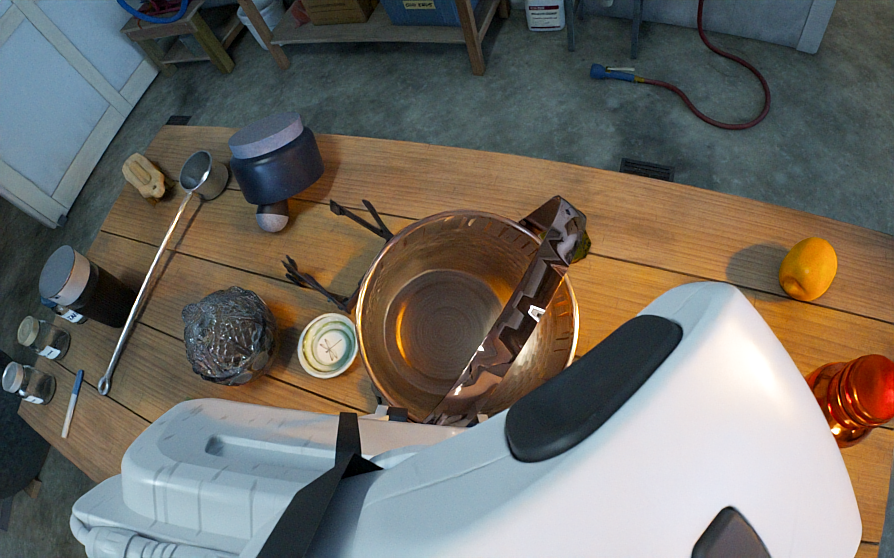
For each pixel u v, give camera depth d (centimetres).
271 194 75.4
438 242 37.0
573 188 73.0
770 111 168.7
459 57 213.6
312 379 69.6
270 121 77.5
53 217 230.9
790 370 6.6
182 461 12.2
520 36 211.7
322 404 67.7
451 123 197.5
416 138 198.1
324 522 6.9
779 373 6.4
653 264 65.6
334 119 214.0
